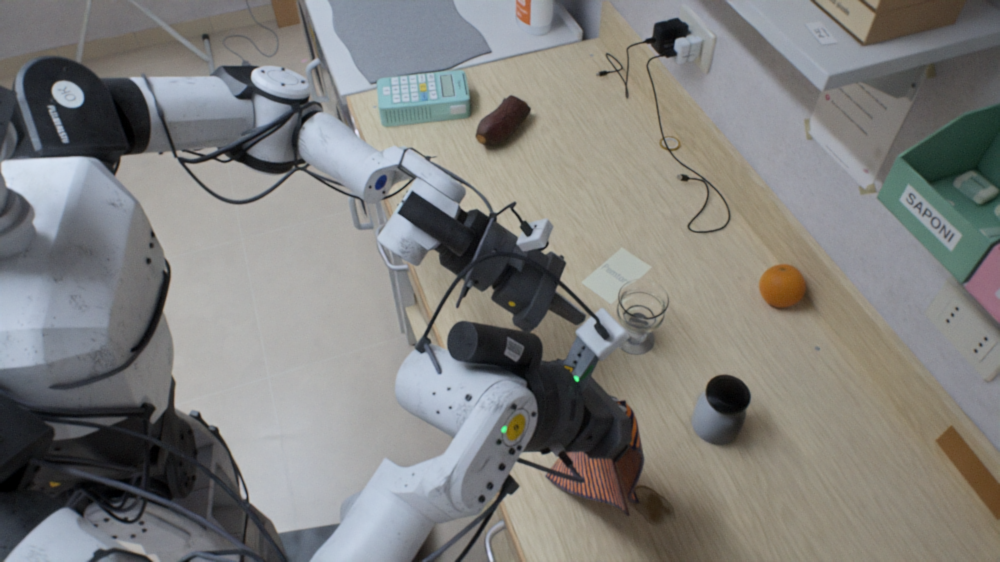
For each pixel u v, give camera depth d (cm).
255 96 97.6
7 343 60.2
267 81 96.6
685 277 127.7
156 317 77.7
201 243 258.5
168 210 269.2
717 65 133.8
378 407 216.0
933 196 77.3
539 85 162.8
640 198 140.0
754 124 128.0
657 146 149.2
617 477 84.5
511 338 64.9
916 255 101.1
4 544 52.0
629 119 154.8
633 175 144.0
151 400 78.9
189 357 228.4
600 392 77.8
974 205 83.7
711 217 136.5
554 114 156.3
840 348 117.9
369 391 219.4
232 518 120.4
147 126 87.3
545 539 99.6
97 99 81.2
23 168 72.2
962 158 84.9
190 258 254.2
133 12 324.1
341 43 174.7
